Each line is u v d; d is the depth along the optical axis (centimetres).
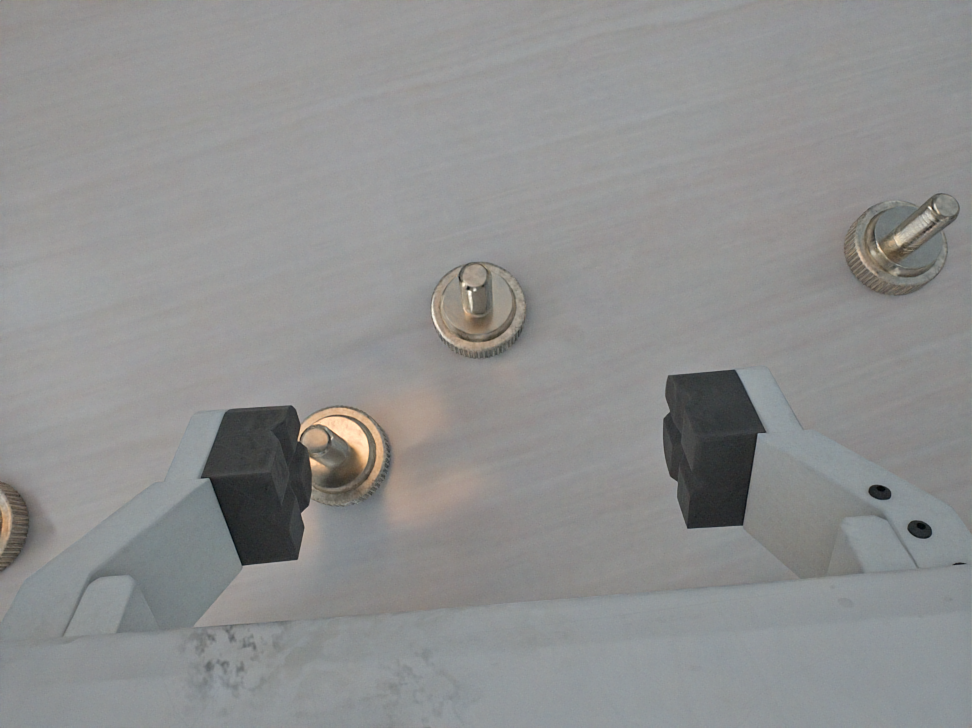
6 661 7.4
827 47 18.4
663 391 16.4
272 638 7.4
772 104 18.1
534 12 18.8
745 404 11.1
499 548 15.7
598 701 6.6
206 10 18.9
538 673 6.9
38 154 18.0
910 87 18.1
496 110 18.1
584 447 16.1
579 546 15.7
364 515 15.9
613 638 7.1
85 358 16.8
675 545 15.6
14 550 15.6
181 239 17.4
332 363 16.7
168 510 10.0
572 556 15.6
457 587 15.5
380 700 6.8
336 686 6.9
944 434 16.1
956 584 7.4
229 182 17.8
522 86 18.3
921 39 18.5
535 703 6.6
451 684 6.8
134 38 18.8
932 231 15.3
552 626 7.3
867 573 7.7
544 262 17.2
